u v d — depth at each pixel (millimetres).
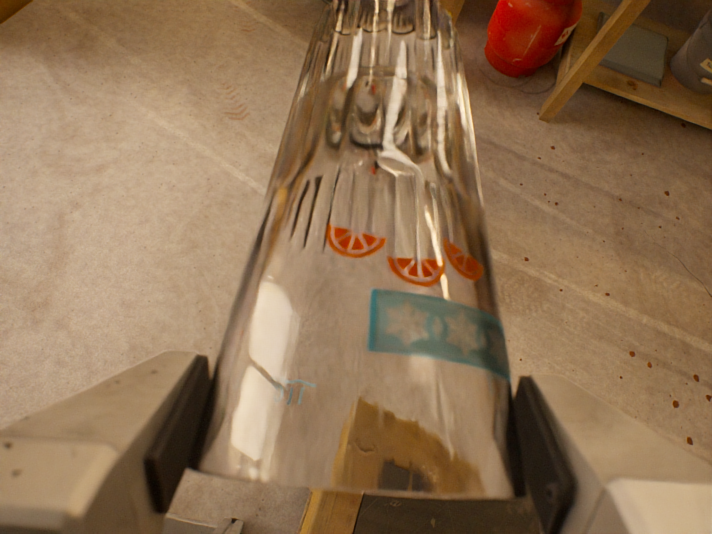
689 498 60
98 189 1167
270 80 1384
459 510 308
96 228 1128
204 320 1086
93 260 1098
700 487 61
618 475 68
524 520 312
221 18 1445
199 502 946
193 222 1174
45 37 1315
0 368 981
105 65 1311
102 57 1320
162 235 1148
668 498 59
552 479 77
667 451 74
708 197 1485
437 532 301
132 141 1234
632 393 1187
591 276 1302
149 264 1116
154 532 79
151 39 1371
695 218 1443
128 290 1084
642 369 1218
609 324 1253
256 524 947
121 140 1230
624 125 1547
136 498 71
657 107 1388
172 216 1171
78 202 1146
